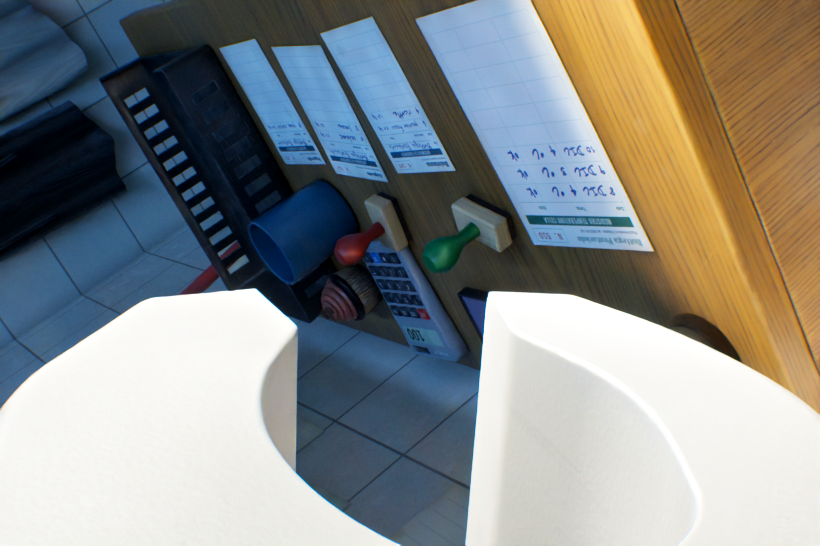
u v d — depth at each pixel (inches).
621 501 4.24
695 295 31.18
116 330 4.90
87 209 82.90
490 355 5.75
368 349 53.71
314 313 52.44
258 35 43.99
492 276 40.47
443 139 37.22
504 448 5.17
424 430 44.80
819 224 30.13
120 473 3.40
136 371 4.23
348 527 3.19
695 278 30.70
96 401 3.91
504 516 5.24
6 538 3.06
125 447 3.56
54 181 82.24
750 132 28.42
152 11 51.99
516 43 30.61
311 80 42.49
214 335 4.76
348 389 51.04
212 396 3.96
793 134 29.23
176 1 50.15
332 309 49.53
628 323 5.22
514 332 4.97
